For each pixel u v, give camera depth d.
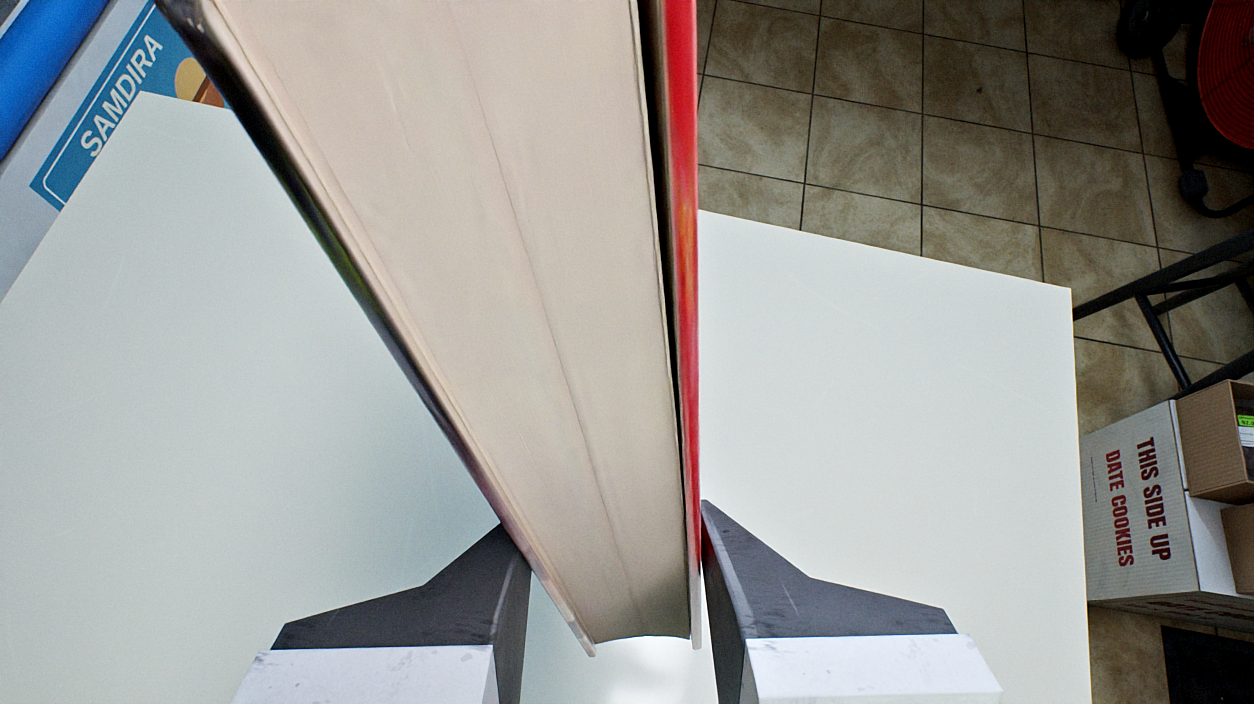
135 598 0.474
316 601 0.480
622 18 0.054
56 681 0.452
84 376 0.532
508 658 0.126
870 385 0.569
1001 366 0.584
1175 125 1.860
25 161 0.746
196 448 0.516
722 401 0.556
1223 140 1.905
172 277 0.569
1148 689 1.336
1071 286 1.687
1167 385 1.597
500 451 0.111
